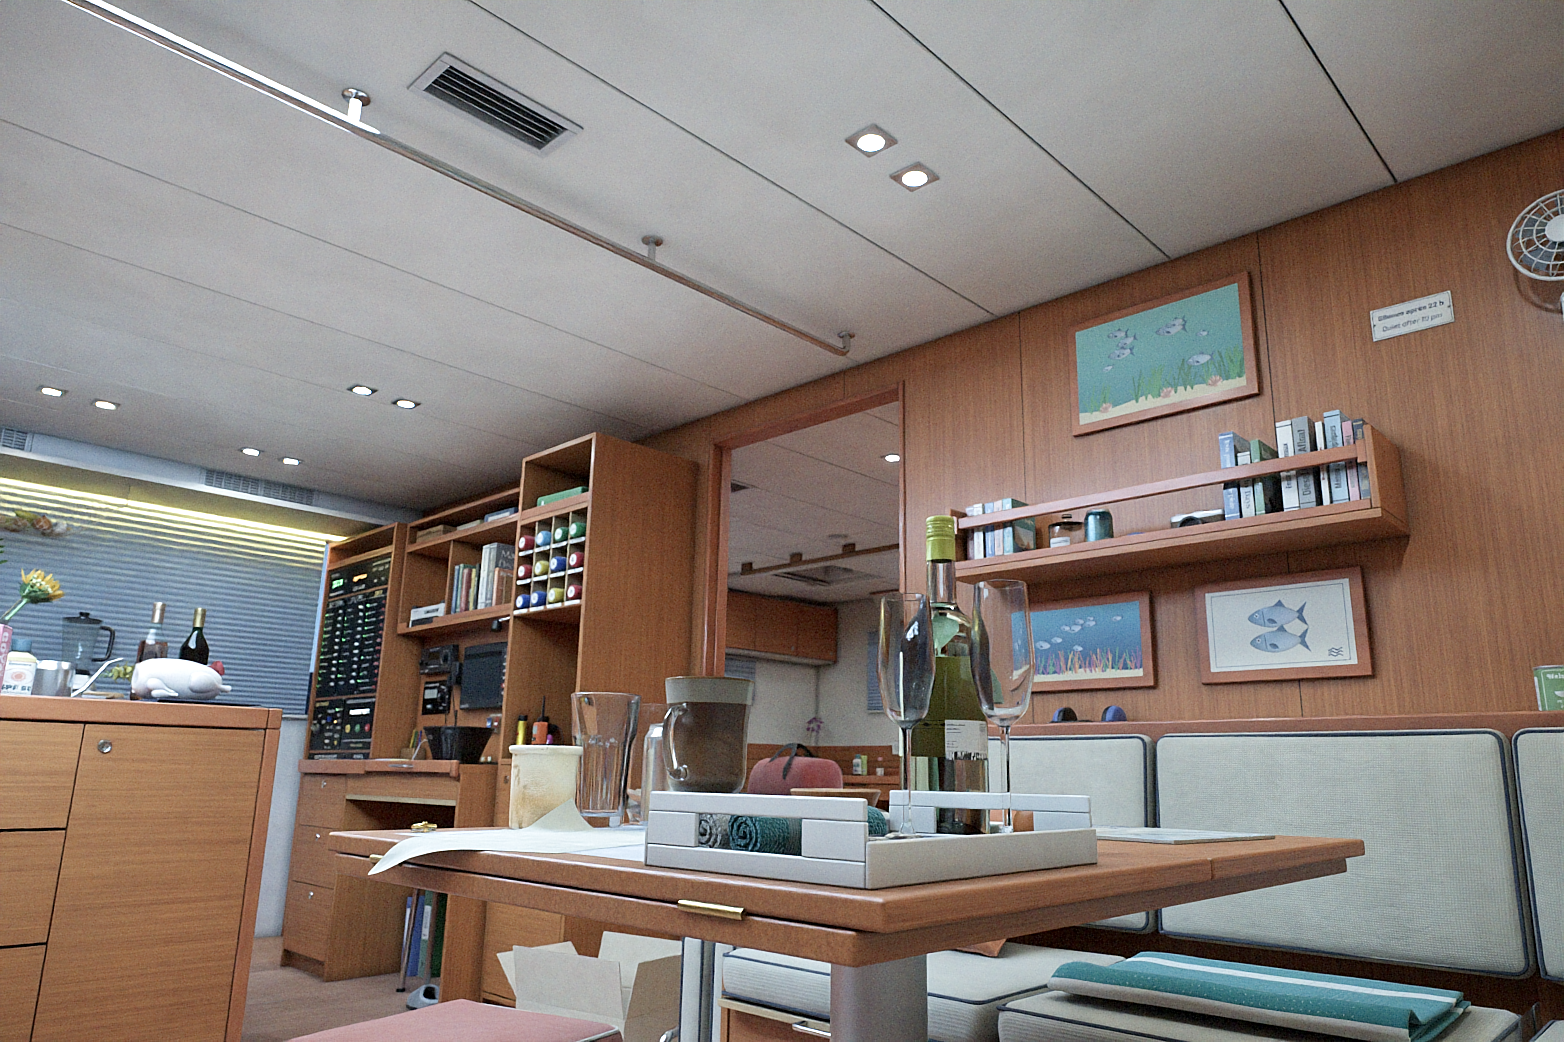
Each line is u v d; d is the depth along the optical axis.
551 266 2.618
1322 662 2.126
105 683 4.360
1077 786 2.167
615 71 1.885
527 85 1.927
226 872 2.439
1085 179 2.208
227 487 4.487
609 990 2.537
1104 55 1.829
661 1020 2.615
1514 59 1.828
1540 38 1.775
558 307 2.850
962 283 2.681
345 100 1.971
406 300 2.819
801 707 7.533
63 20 1.773
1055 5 1.712
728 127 2.045
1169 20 1.743
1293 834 1.856
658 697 3.404
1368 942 1.728
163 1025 2.301
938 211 2.340
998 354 2.859
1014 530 2.538
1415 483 2.082
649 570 3.455
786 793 4.834
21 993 2.126
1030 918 0.700
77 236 2.500
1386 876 1.735
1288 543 2.151
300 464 4.365
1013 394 2.800
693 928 0.659
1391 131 2.033
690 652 3.537
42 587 2.677
